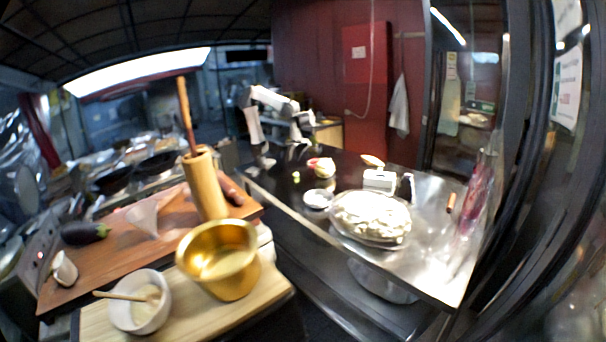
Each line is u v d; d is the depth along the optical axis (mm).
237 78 8896
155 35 2555
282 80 3272
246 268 321
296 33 2637
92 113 4529
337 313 968
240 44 4614
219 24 3198
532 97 973
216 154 2084
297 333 430
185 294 322
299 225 1207
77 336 130
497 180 698
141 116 6219
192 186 573
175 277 357
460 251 495
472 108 1351
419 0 1348
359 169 1041
